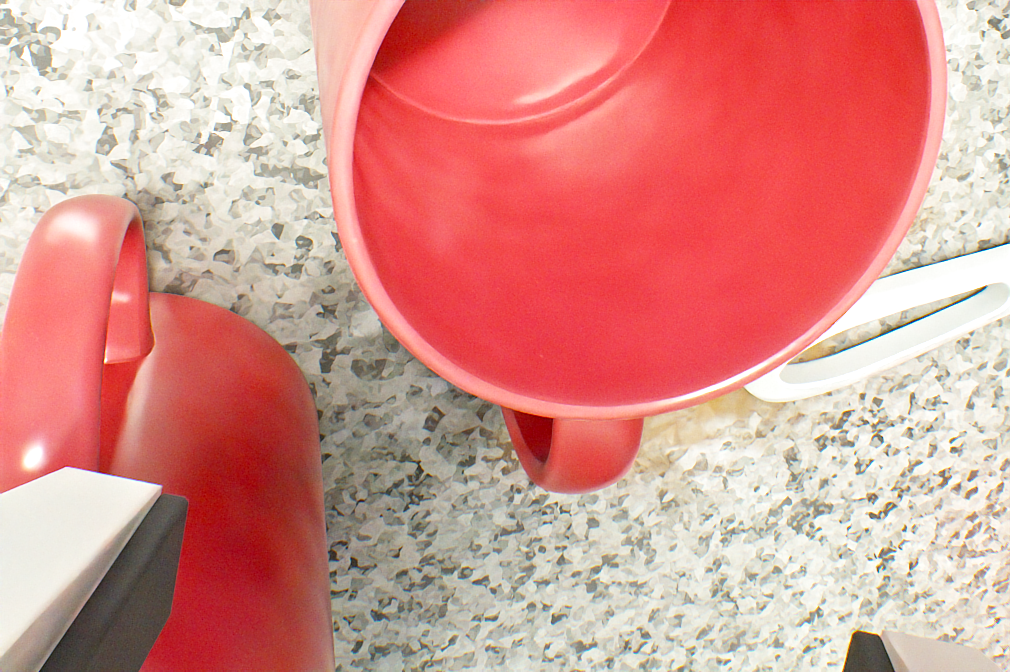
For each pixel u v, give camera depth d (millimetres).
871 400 293
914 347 277
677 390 153
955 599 329
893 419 298
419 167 199
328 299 244
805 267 162
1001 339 297
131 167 223
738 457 289
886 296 271
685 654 310
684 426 280
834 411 292
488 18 226
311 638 180
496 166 216
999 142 274
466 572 281
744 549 301
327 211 237
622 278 179
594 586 293
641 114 222
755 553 303
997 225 283
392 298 137
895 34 150
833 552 310
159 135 222
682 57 222
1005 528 324
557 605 292
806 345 154
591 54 234
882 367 276
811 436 293
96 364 157
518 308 168
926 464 307
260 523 188
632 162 210
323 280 242
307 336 246
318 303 244
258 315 241
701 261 177
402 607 280
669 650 308
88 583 61
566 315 169
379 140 193
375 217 154
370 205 155
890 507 309
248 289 239
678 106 214
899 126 153
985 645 340
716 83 207
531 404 146
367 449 260
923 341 278
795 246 166
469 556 279
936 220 277
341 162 128
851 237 158
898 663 69
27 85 212
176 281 234
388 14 123
